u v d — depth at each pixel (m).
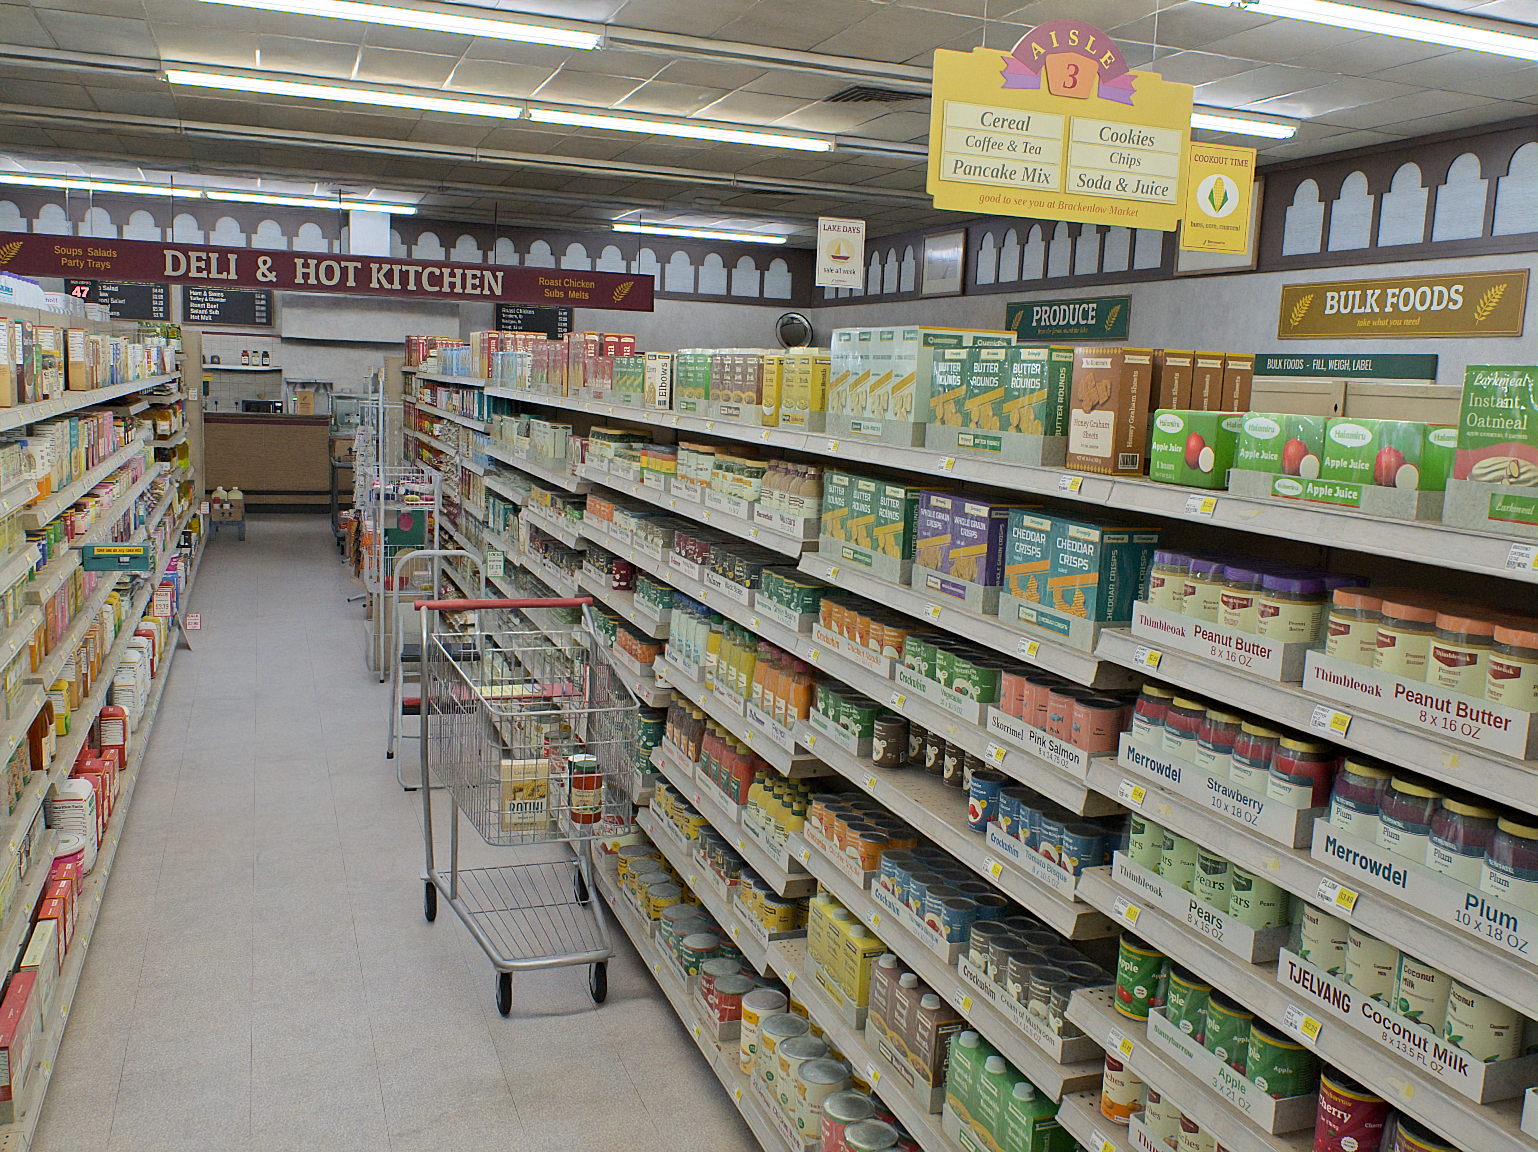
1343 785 1.627
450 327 17.703
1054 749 2.216
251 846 4.979
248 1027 3.638
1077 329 13.766
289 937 4.215
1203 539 2.455
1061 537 2.196
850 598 3.157
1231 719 1.842
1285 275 10.975
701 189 14.217
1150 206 5.419
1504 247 8.989
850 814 3.117
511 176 13.820
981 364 2.433
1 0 7.561
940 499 2.587
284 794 5.586
